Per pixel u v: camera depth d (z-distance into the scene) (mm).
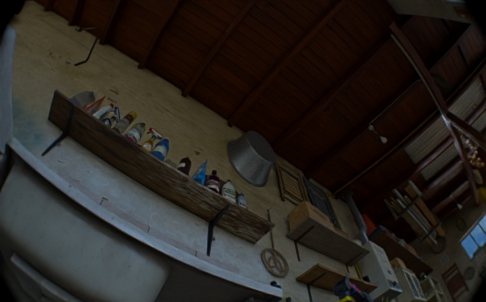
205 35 2275
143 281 464
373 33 2000
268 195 2149
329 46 2189
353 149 2944
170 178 1257
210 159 1980
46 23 1711
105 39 2227
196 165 1785
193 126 2224
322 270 1421
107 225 490
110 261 441
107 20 2167
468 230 2980
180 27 2231
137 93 1994
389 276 1877
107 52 2200
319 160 3088
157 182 1268
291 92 2584
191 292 625
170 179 1260
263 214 1862
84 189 966
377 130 2716
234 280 577
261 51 2331
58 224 402
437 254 3427
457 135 2215
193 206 1350
